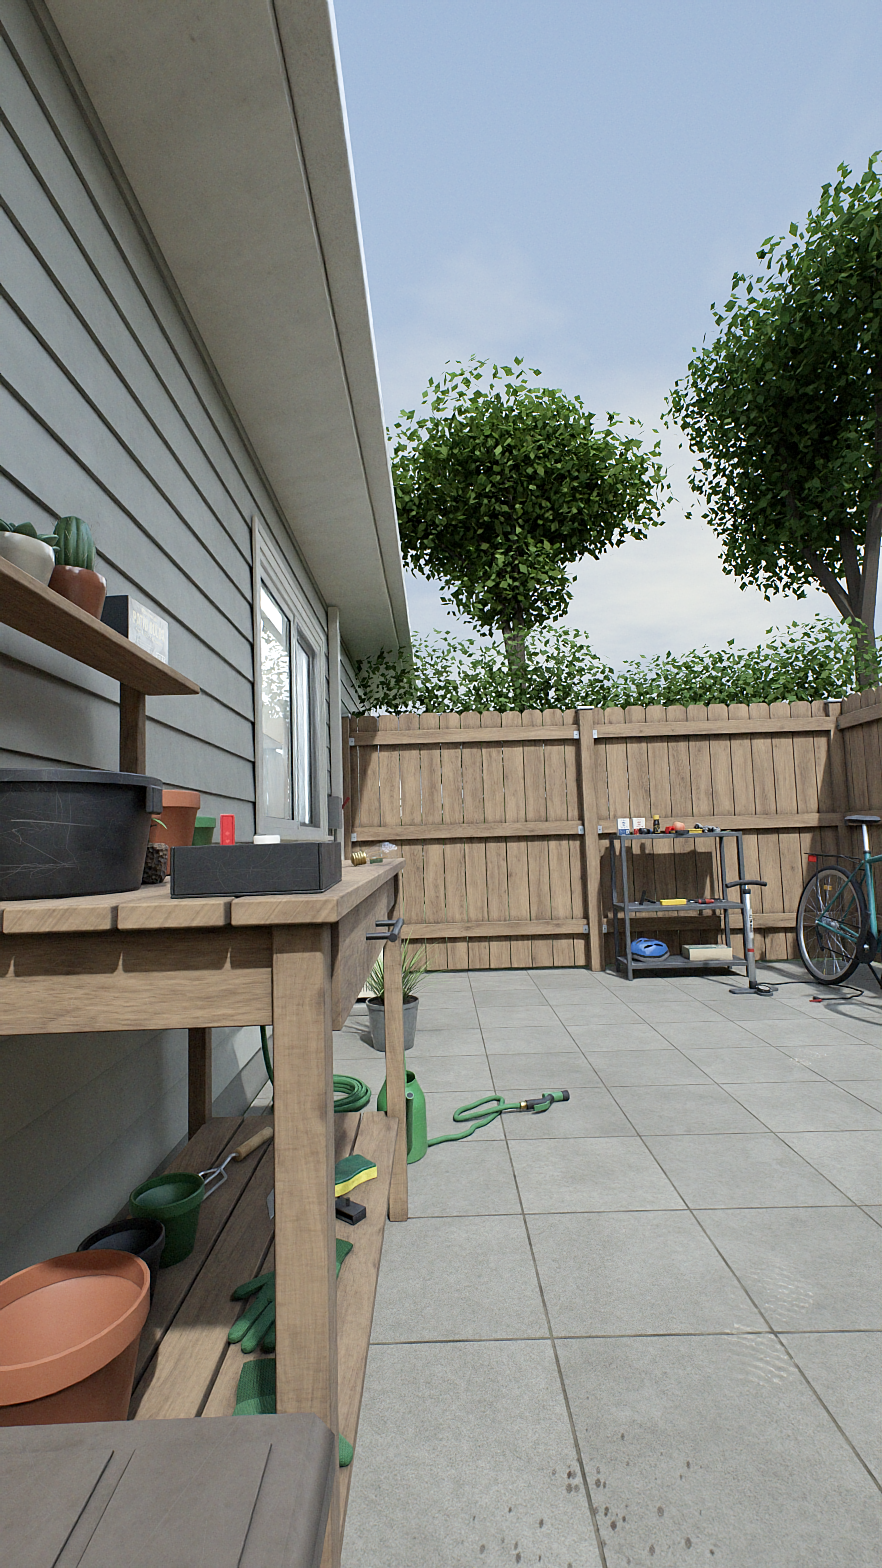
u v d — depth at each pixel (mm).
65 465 1300
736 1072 2536
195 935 577
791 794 4651
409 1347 1216
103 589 1019
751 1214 1601
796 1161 1849
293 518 3298
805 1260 1429
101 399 1442
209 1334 930
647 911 4589
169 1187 1168
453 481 8499
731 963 4171
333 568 3907
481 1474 974
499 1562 859
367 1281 1027
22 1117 1094
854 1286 1346
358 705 6182
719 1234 1526
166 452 1809
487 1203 1679
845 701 4612
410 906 4592
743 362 8330
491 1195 1716
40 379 1222
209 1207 1252
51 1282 823
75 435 1330
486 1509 925
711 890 4601
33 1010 573
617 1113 2194
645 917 4564
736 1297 1321
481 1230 1566
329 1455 380
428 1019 3411
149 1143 1563
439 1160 1910
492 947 4572
